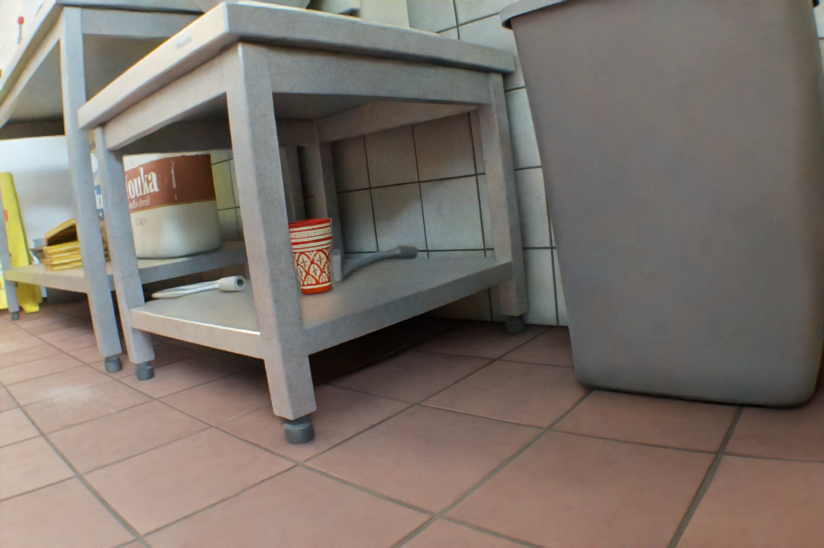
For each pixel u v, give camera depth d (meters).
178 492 0.555
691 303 0.594
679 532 0.385
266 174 0.631
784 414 0.527
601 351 0.687
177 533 0.472
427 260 1.151
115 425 0.766
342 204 1.388
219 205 1.783
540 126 0.683
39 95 1.598
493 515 0.463
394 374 0.892
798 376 0.519
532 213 1.044
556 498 0.473
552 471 0.523
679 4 0.528
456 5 1.075
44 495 0.541
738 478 0.435
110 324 1.063
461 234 1.161
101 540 0.455
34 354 1.286
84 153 1.027
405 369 0.911
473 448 0.600
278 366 0.646
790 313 0.514
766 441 0.483
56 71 1.400
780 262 0.514
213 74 0.658
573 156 0.659
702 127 0.545
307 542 0.451
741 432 0.516
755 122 0.504
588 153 0.645
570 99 0.645
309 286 0.901
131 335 0.973
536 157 1.019
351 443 0.651
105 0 1.031
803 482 0.392
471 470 0.551
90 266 1.036
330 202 1.337
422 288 0.842
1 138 1.859
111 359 1.067
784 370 0.527
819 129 0.471
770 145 0.498
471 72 0.943
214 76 0.657
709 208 0.559
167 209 1.231
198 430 0.732
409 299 0.807
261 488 0.557
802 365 0.516
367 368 0.941
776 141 0.493
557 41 0.638
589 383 0.709
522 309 1.033
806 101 0.465
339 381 0.889
